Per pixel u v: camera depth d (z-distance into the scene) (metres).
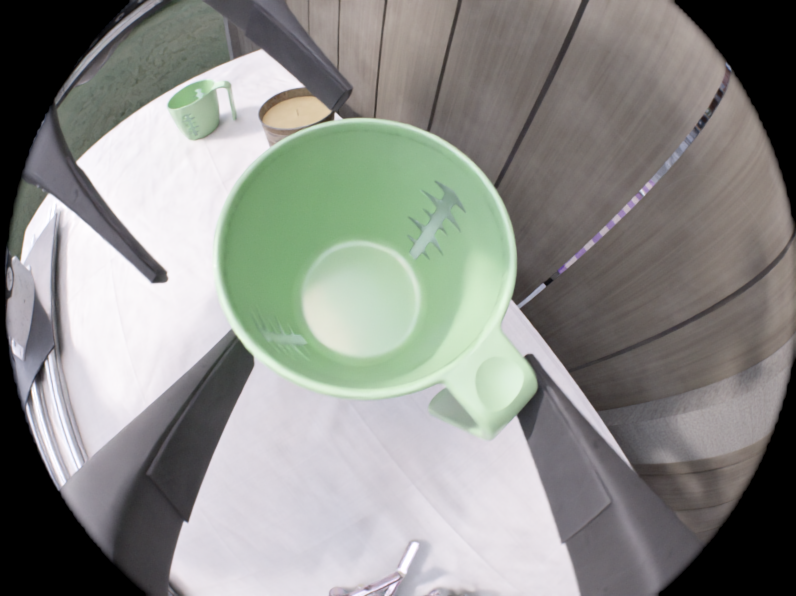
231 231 0.086
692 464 0.271
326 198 0.132
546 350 0.335
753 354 0.155
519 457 0.284
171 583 0.149
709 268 0.196
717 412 0.191
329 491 0.252
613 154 0.240
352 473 0.262
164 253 0.325
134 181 0.365
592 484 0.054
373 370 0.134
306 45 0.093
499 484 0.270
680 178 0.188
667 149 0.185
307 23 0.510
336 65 0.538
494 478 0.273
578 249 0.347
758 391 0.125
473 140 0.393
